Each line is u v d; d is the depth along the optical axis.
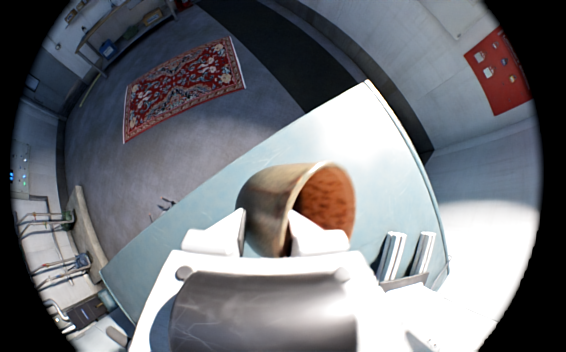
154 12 1.118
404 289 0.208
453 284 0.230
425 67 0.771
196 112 1.298
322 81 1.389
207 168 1.248
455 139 0.837
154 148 1.242
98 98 1.268
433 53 0.615
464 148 0.695
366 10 0.828
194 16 1.479
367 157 0.276
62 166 1.040
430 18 0.410
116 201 1.153
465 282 0.185
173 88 1.309
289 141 0.271
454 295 0.191
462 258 0.271
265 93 1.347
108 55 1.094
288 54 1.412
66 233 0.777
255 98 1.337
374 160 0.276
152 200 1.187
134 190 1.184
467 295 0.138
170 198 1.201
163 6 1.277
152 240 0.237
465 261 0.248
